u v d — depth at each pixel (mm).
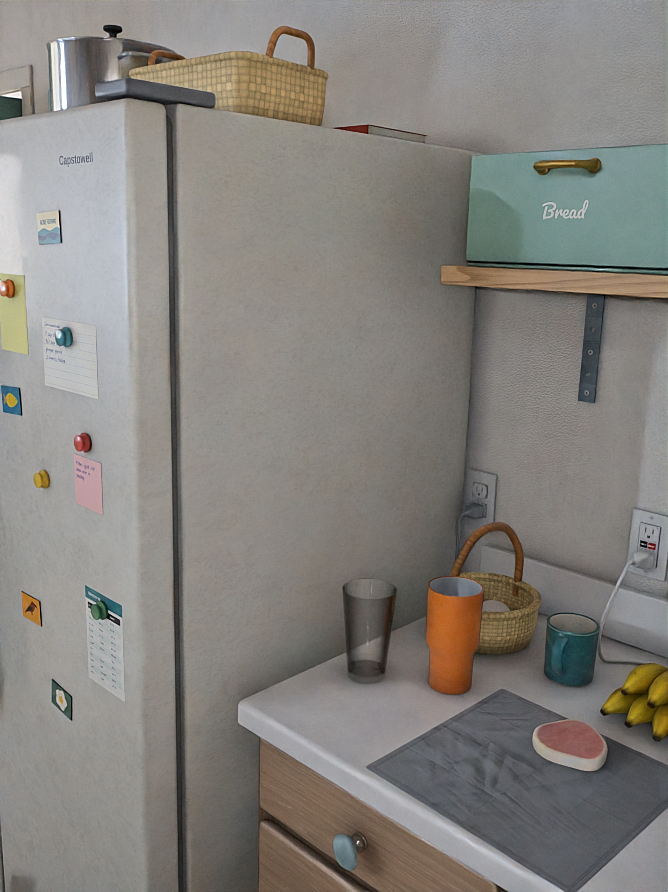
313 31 1848
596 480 1527
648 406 1441
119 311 1120
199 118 1123
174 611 1250
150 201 1092
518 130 1538
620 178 1173
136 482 1156
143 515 1169
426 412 1583
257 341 1260
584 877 943
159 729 1256
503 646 1439
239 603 1327
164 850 1304
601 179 1192
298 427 1352
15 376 1358
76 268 1181
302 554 1410
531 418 1603
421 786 1094
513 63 1526
